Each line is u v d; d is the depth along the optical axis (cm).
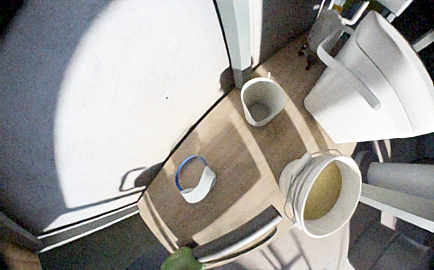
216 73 27.7
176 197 41.0
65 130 5.8
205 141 39.3
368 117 8.7
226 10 9.0
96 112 10.4
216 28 14.5
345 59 7.3
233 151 36.5
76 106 6.3
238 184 35.2
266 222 23.6
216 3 8.7
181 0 6.0
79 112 7.3
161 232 42.8
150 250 77.7
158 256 74.1
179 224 40.0
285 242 47.3
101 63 6.3
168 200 42.1
